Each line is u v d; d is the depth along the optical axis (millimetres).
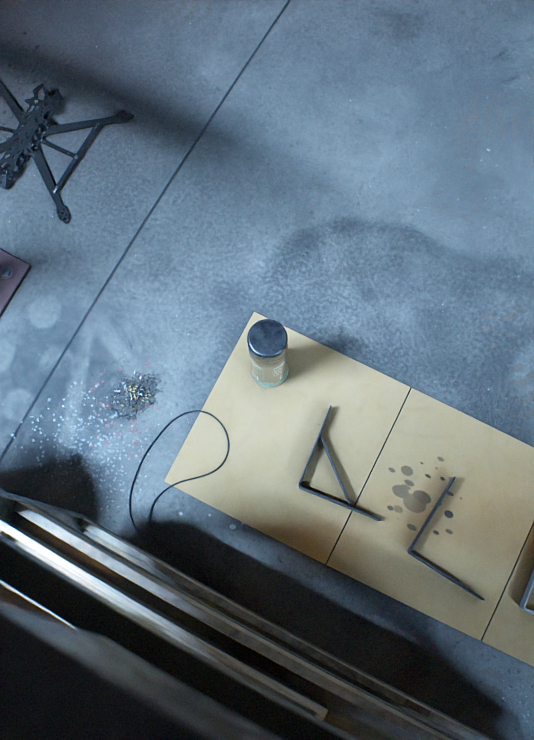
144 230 1505
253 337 1236
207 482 1385
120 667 228
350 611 1330
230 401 1418
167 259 1489
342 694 817
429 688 1295
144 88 1580
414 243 1482
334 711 855
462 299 1454
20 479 1400
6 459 1409
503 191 1503
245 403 1416
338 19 1608
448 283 1462
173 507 1381
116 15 1627
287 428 1404
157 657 524
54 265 1494
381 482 1376
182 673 521
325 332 1446
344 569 1343
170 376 1436
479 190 1505
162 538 1369
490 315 1444
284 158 1532
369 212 1500
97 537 1199
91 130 1545
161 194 1522
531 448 1382
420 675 1301
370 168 1522
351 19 1607
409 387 1414
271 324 1240
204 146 1544
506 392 1410
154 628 544
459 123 1541
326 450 1370
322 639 1321
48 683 177
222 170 1530
